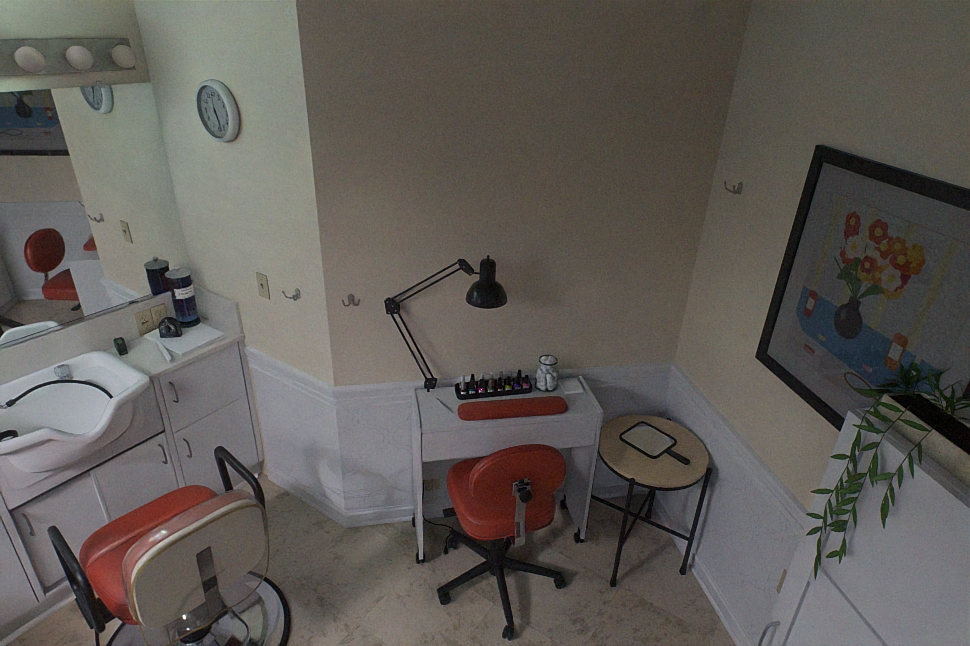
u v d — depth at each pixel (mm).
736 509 2437
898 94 1610
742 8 2178
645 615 2584
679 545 2903
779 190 2080
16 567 2312
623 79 2216
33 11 2147
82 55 2177
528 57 2120
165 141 2630
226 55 2198
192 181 2627
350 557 2800
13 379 2406
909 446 1203
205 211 2656
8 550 2269
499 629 2503
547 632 2498
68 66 2257
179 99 2459
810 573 1459
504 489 2208
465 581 2598
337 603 2587
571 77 2178
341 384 2594
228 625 2435
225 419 2919
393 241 2340
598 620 2555
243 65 2166
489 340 2628
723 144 2385
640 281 2629
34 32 2166
